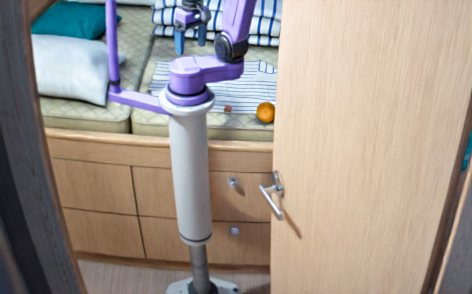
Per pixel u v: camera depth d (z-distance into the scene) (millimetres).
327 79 1059
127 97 1477
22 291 582
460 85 750
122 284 1885
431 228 829
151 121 1817
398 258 914
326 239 1141
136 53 2242
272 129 1932
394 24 863
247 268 2124
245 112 1965
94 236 1881
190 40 2455
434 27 785
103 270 1920
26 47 539
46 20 2130
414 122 842
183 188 1564
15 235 633
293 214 1276
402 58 854
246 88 2130
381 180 934
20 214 623
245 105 2012
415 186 854
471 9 720
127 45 2295
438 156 801
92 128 1760
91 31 2186
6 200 609
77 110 1753
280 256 1395
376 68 915
